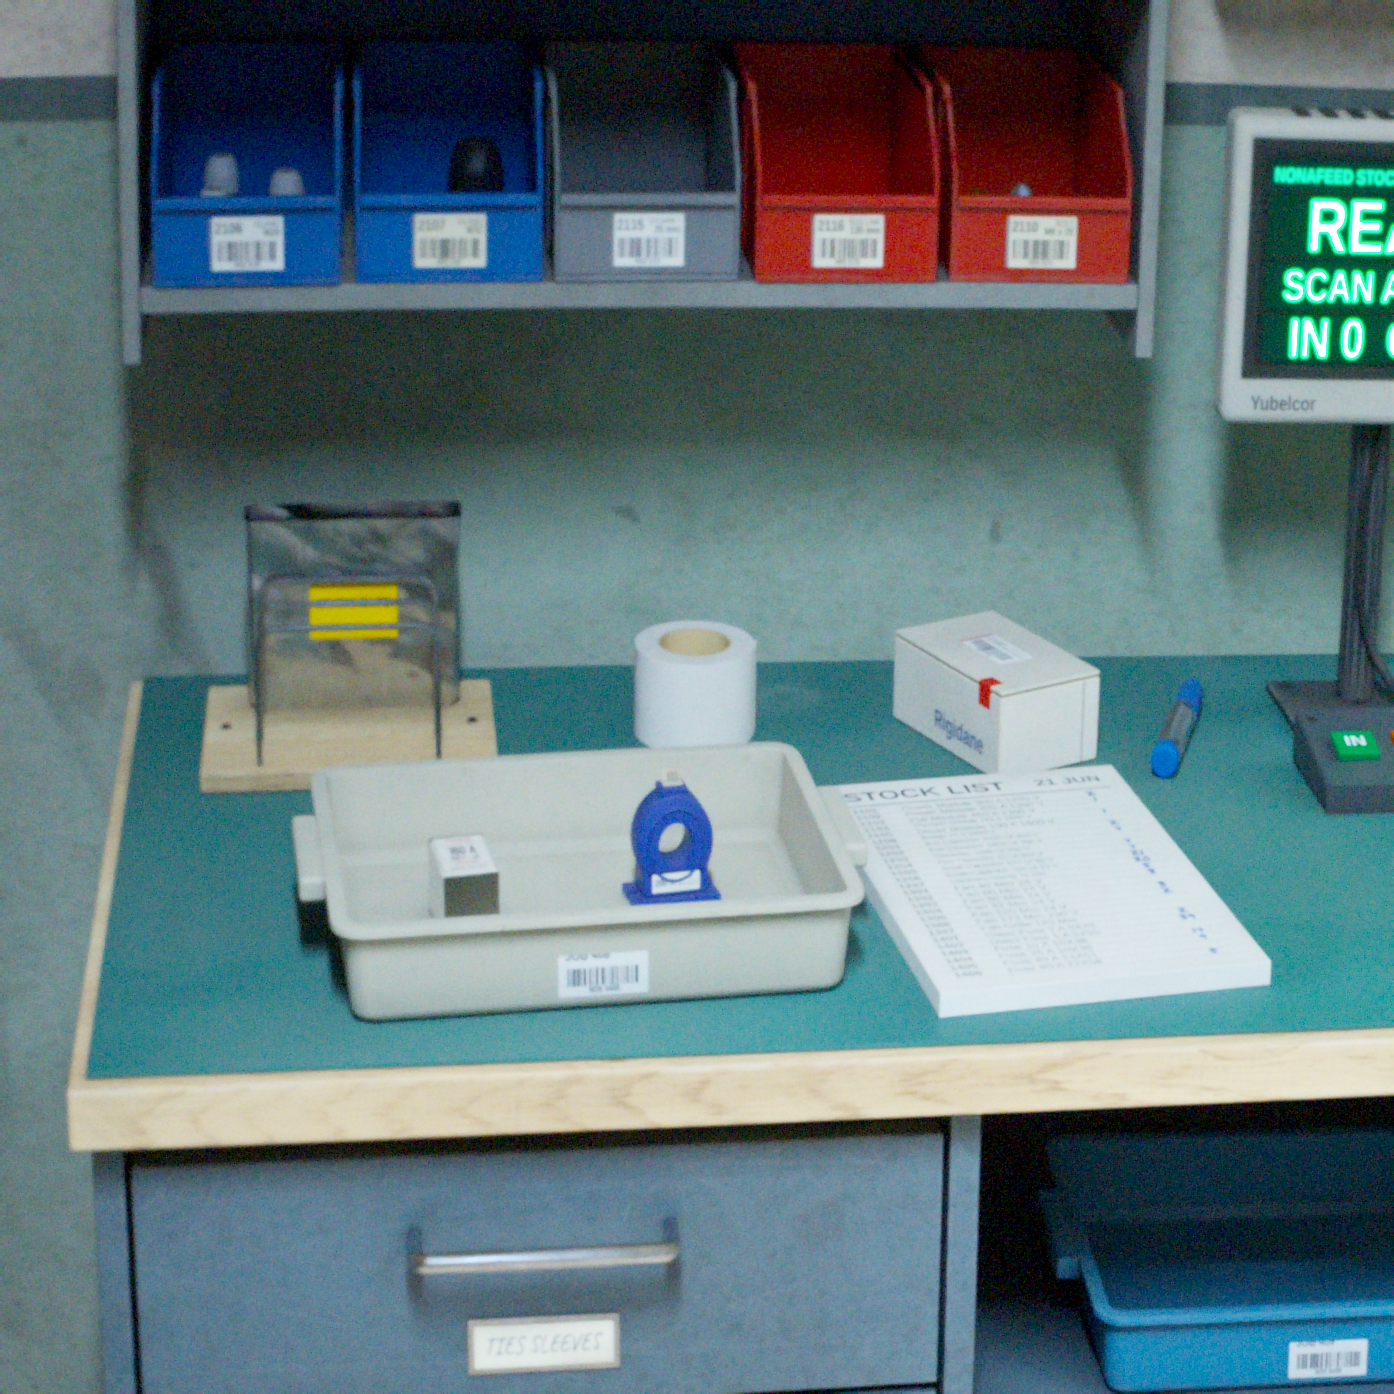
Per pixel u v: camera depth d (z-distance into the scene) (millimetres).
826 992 1985
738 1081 1905
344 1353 1923
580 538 2418
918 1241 1988
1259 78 2440
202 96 2245
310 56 2256
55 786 2376
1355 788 2280
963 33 2373
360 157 2163
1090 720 2325
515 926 1900
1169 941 2048
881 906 2076
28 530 2320
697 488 2429
